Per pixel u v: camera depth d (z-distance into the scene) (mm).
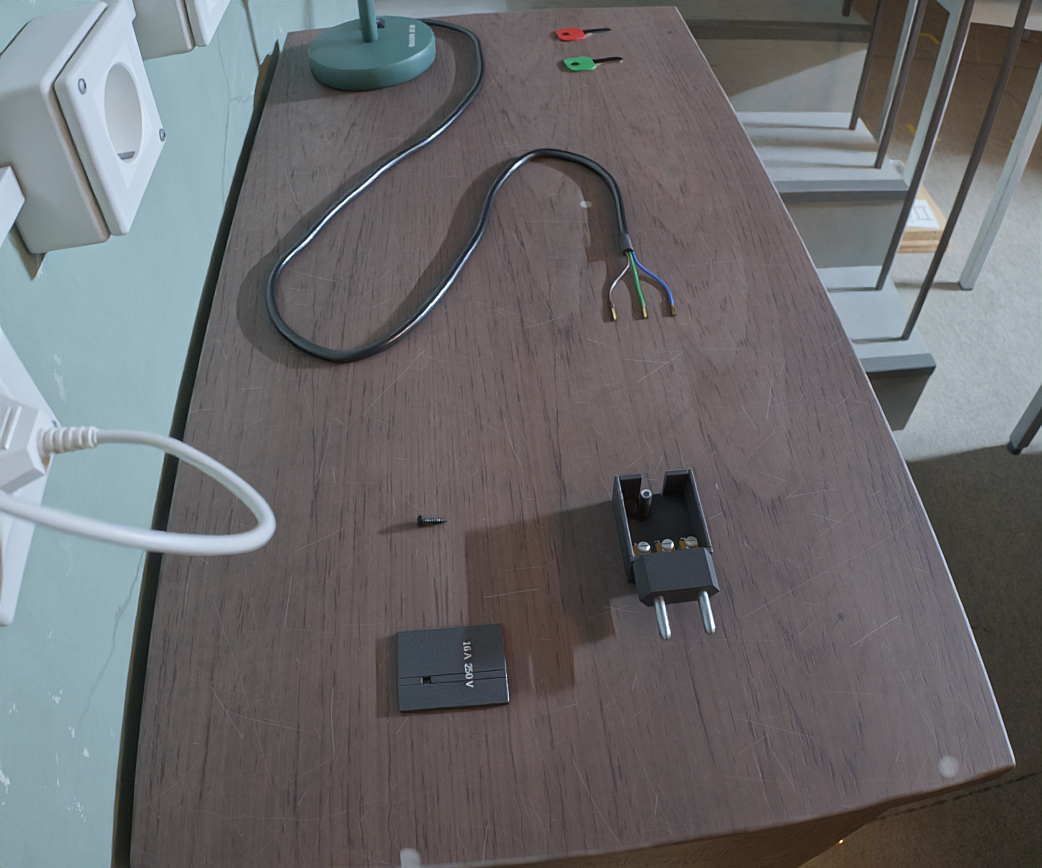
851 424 430
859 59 1457
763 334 472
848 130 1506
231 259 520
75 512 316
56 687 278
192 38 387
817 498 401
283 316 485
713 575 351
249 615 362
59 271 315
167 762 316
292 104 645
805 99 1522
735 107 1526
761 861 452
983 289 1761
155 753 318
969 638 349
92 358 344
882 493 402
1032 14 1227
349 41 671
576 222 538
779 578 373
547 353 463
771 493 403
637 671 346
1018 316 1707
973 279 1729
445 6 1444
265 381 452
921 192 1895
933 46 2576
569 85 655
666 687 341
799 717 330
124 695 337
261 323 481
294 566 378
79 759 285
